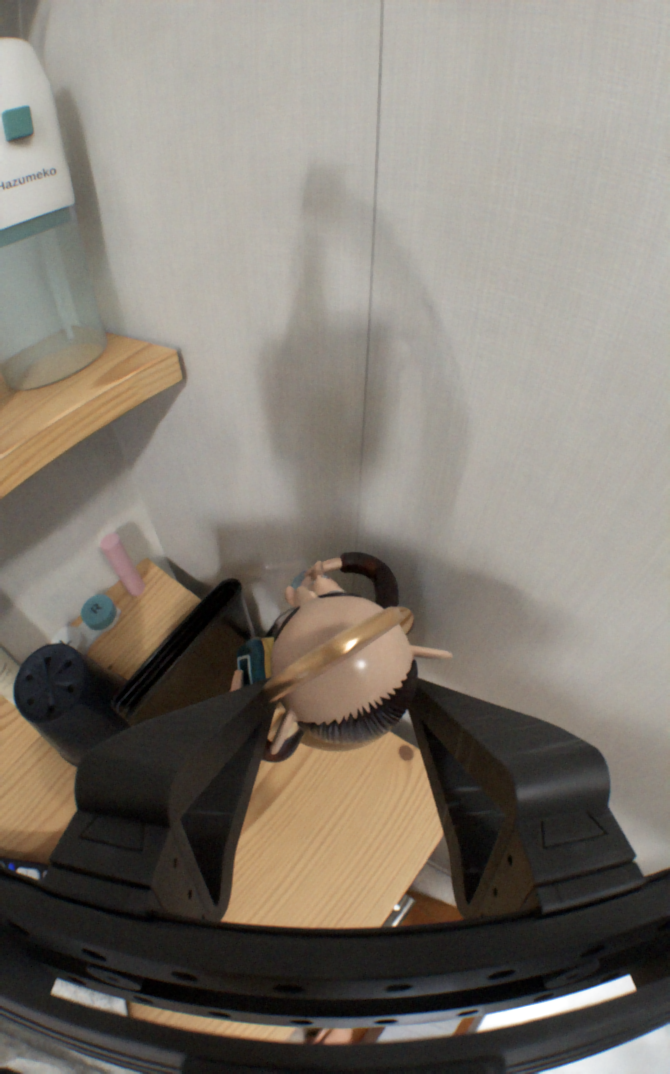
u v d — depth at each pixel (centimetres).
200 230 13.7
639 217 6.3
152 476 32.1
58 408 15.7
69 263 20.0
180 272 15.9
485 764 7.5
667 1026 16.0
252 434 20.7
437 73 6.1
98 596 35.7
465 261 9.7
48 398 16.4
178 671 24.7
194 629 26.8
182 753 7.3
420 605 21.5
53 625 34.0
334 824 26.0
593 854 5.2
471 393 12.5
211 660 27.7
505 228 8.5
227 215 12.6
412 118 7.4
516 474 13.4
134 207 14.4
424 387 13.4
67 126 12.2
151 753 7.1
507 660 20.0
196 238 14.1
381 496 18.1
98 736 25.5
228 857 8.8
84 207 15.9
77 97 10.6
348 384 15.2
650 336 8.0
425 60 6.0
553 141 6.2
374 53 6.3
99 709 25.3
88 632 34.6
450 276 10.3
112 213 15.3
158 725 8.6
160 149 11.5
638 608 13.3
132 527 37.8
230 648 29.4
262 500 24.2
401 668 11.0
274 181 10.7
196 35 7.2
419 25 5.2
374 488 18.1
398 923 26.0
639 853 24.8
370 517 19.5
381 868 24.1
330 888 23.2
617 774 20.2
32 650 32.8
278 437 19.6
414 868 24.0
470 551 17.0
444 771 10.5
